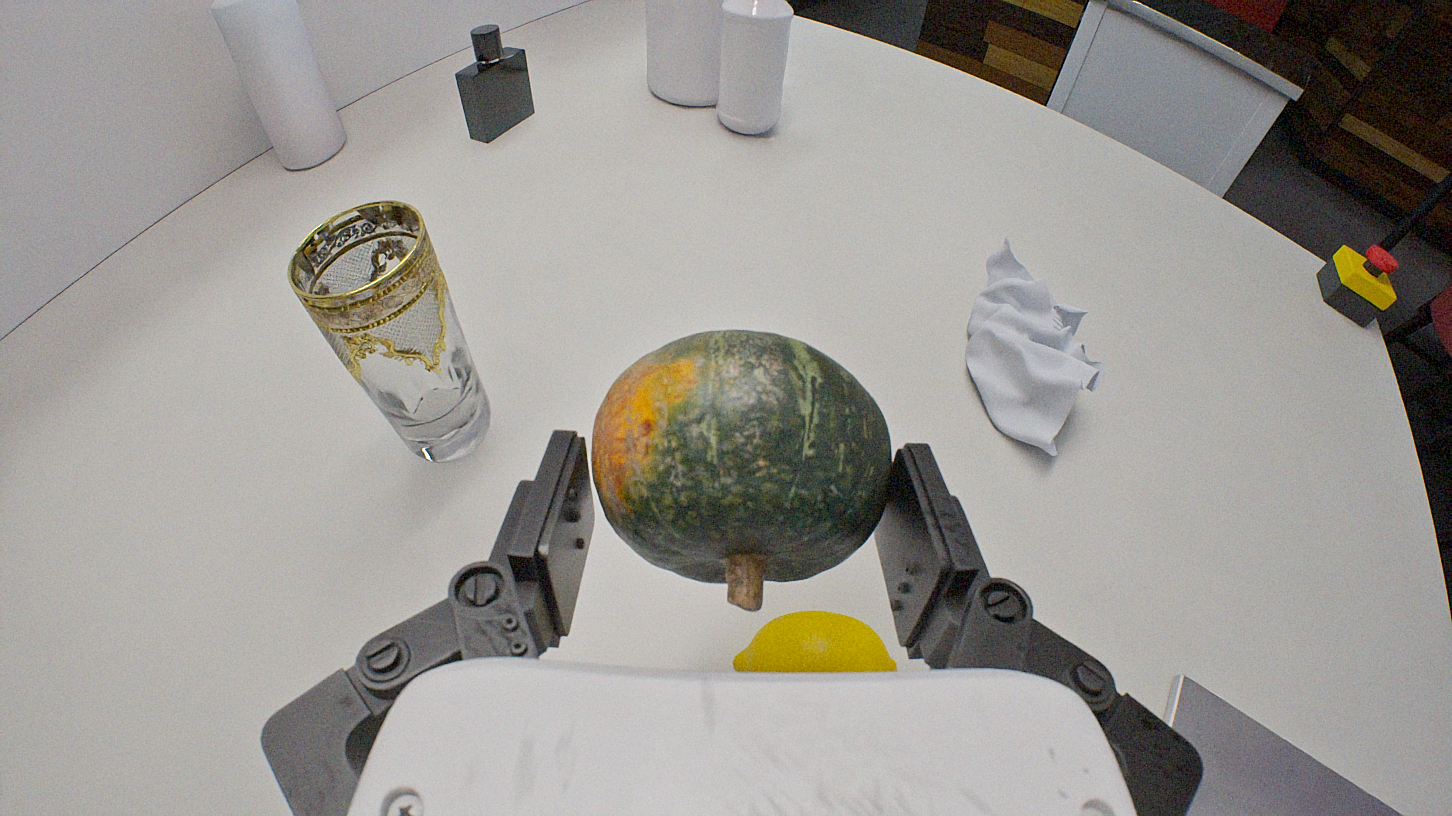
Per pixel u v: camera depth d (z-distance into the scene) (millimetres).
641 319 405
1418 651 233
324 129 527
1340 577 273
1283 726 221
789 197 498
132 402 353
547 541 102
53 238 409
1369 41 2104
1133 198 547
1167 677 249
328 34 564
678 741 59
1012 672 67
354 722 77
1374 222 2287
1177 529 305
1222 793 200
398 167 536
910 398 367
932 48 2181
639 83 642
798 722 61
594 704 63
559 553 109
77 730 211
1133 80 1030
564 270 435
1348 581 270
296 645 260
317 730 75
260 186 531
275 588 278
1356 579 270
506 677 66
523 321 403
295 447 336
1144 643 262
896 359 387
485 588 95
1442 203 2073
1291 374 391
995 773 54
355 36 595
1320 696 228
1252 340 416
